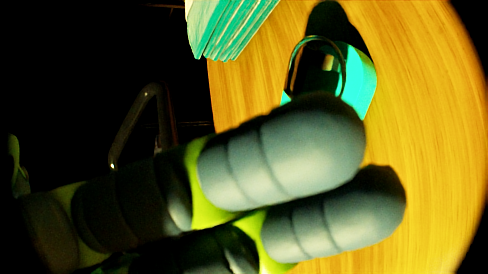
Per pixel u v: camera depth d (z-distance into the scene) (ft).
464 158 0.227
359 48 0.408
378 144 0.396
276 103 0.688
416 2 0.257
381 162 0.391
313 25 0.514
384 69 0.363
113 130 8.965
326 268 0.520
